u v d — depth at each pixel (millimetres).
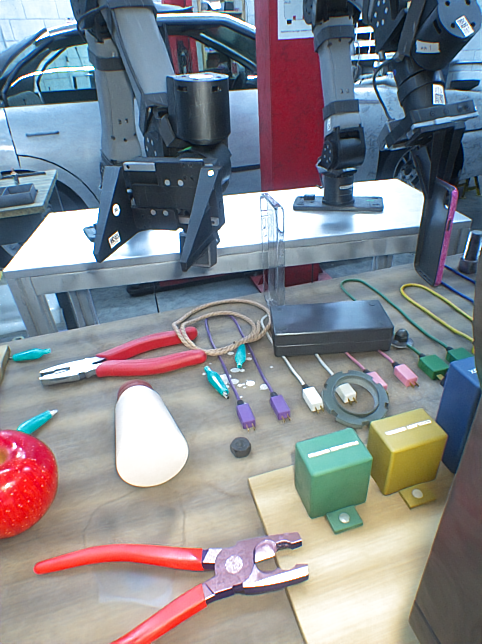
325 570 298
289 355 525
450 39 511
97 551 318
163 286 2557
